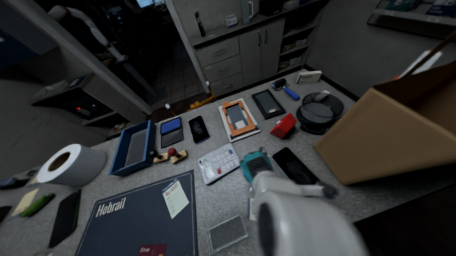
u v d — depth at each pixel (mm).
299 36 1840
